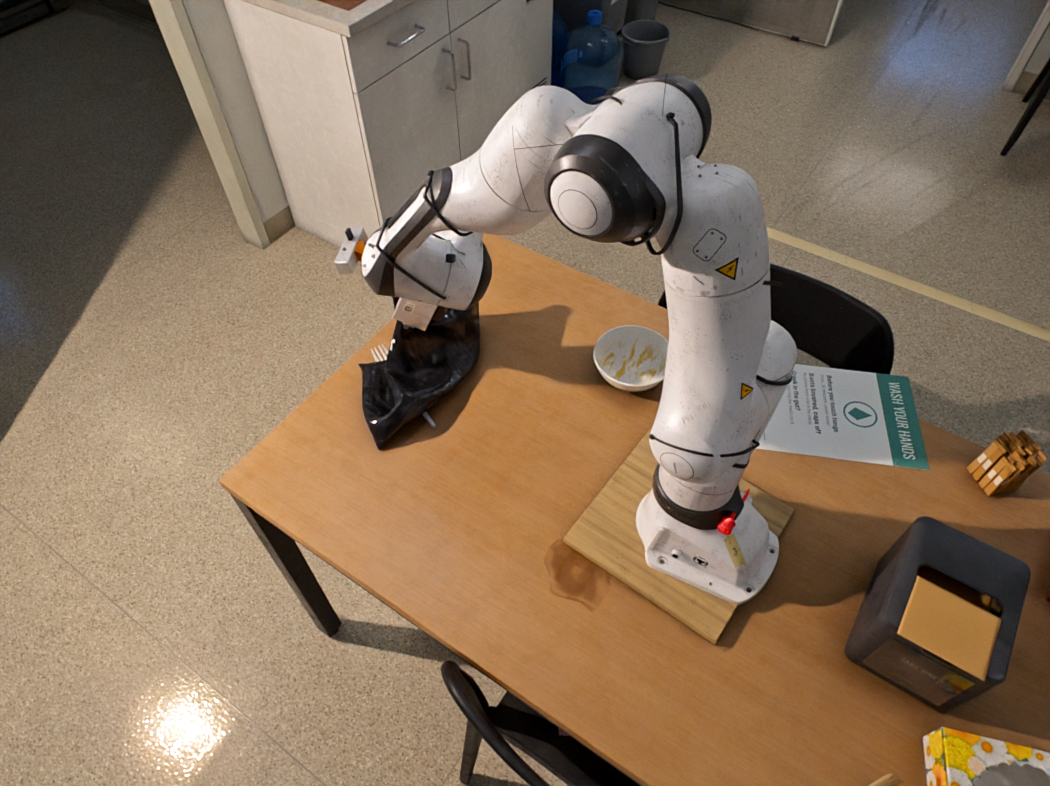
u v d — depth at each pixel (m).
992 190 2.885
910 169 2.981
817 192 2.893
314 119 2.276
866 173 2.968
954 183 2.918
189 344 2.420
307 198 2.619
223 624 1.816
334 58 2.031
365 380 1.317
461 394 1.335
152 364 2.367
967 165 2.993
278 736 1.650
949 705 0.950
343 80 2.072
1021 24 3.764
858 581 1.097
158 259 2.694
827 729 0.967
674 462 0.816
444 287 1.008
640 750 0.954
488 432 1.280
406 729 1.656
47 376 2.340
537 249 2.699
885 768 0.936
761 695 0.995
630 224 0.671
